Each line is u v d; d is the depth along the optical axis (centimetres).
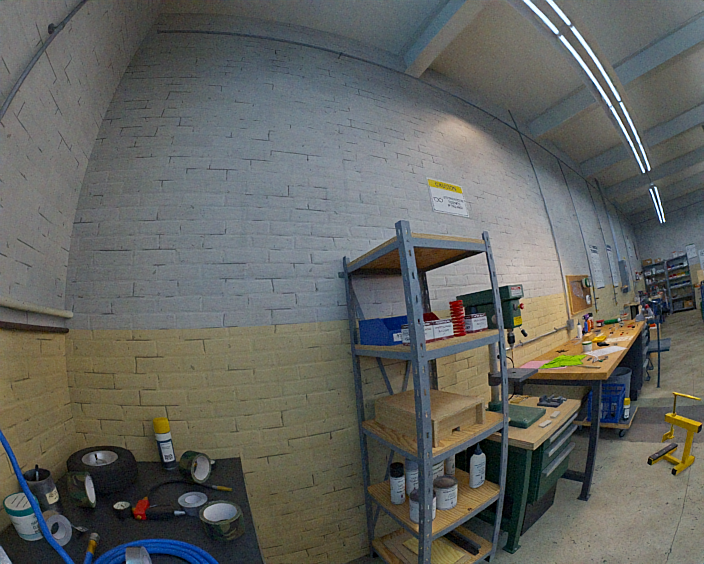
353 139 155.1
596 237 325.0
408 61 198.0
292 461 105.9
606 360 118.5
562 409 107.3
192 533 44.4
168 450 79.7
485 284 174.4
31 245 57.3
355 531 106.8
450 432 89.2
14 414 37.7
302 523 99.1
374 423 116.3
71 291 83.0
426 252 114.6
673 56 74.1
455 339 90.5
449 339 93.6
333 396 119.8
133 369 89.2
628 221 575.9
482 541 87.3
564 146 326.0
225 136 124.3
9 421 34.4
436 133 189.7
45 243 66.2
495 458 118.3
